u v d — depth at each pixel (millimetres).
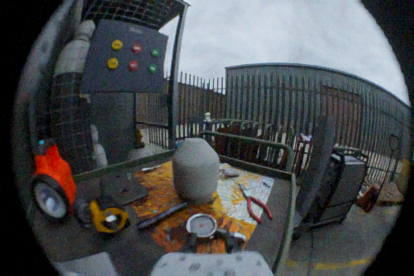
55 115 159
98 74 262
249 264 59
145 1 319
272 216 206
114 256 80
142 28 328
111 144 880
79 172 278
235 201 277
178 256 72
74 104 238
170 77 569
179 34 507
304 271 297
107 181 265
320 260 308
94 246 73
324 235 546
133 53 353
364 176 423
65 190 93
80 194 172
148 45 393
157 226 180
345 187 526
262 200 274
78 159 256
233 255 75
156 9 438
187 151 241
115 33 241
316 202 744
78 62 189
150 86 474
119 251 95
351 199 505
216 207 255
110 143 870
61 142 198
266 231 175
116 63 306
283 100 2241
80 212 97
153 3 365
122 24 242
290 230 141
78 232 73
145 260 100
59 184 80
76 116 260
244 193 301
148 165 444
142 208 218
